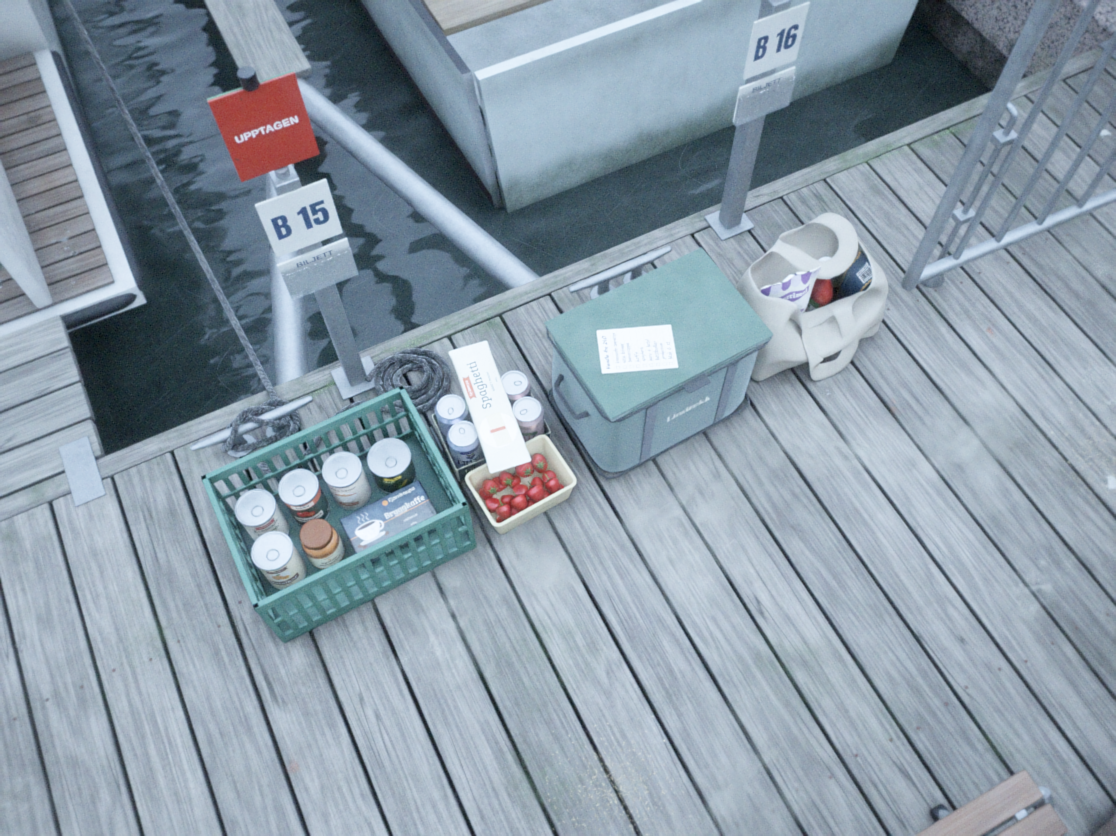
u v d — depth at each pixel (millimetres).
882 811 1666
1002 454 2002
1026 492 1962
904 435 2025
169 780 1696
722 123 3060
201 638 1820
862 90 3165
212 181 2983
